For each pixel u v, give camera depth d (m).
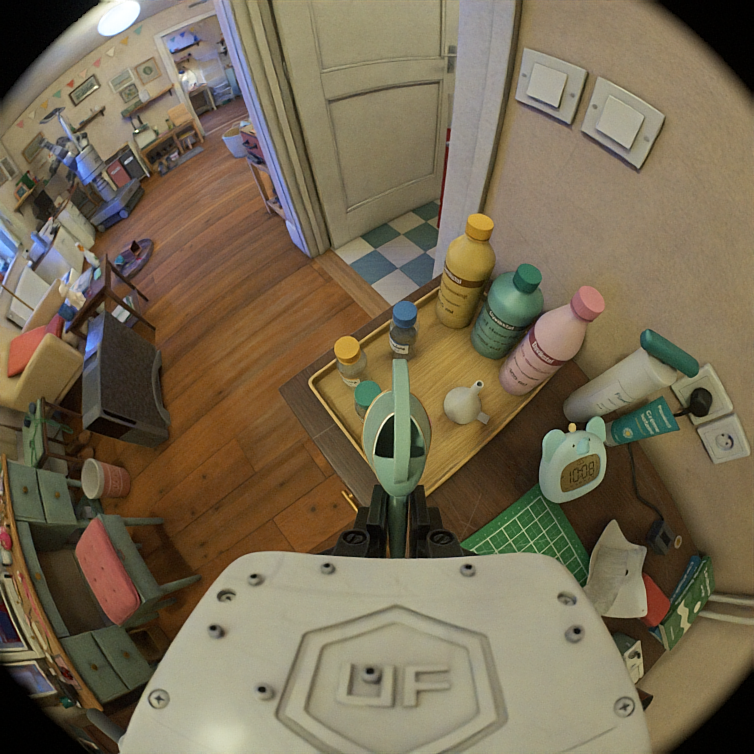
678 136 0.092
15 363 0.794
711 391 0.210
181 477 1.164
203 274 1.599
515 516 0.361
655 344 0.196
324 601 0.053
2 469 0.426
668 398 0.299
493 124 0.264
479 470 0.392
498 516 0.363
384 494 0.134
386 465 0.112
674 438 0.312
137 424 1.009
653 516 0.328
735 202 0.076
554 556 0.332
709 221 0.122
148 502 1.118
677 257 0.189
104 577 0.567
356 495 0.391
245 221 1.753
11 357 0.778
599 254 0.294
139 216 2.090
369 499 0.388
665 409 0.257
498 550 0.346
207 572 1.002
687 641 0.176
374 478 0.398
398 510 0.131
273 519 1.092
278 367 1.329
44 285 1.408
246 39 0.386
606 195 0.227
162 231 1.877
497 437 0.406
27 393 0.839
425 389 0.433
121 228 2.079
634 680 0.153
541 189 0.302
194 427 1.248
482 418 0.411
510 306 0.318
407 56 0.697
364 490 0.393
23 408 0.841
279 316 1.428
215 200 1.929
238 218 1.778
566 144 0.219
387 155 1.193
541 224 0.347
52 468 1.028
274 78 0.588
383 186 1.368
